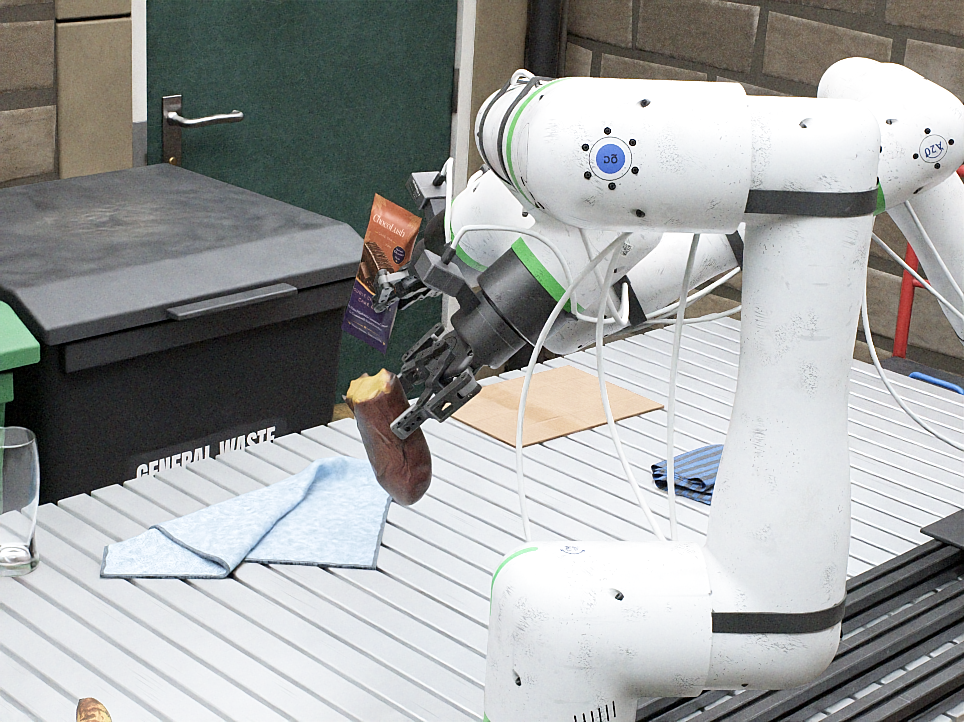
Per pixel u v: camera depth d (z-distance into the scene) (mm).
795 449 1547
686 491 2473
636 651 1563
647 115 1459
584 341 2087
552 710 1576
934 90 2060
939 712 1956
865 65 2223
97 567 2177
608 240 1910
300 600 2126
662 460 2585
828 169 1483
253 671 1967
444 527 2350
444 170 2247
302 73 3806
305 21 3773
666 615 1564
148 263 2695
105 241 2786
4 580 2132
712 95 1480
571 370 2902
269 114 3775
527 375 1738
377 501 2388
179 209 2979
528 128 1491
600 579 1570
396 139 4043
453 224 2149
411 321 4234
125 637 2021
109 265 2672
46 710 1870
